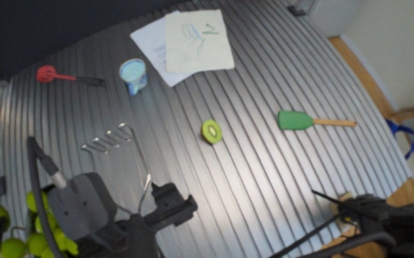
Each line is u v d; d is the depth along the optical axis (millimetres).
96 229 135
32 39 533
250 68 581
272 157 493
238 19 657
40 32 529
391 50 1185
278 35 631
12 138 519
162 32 638
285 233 430
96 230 135
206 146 503
